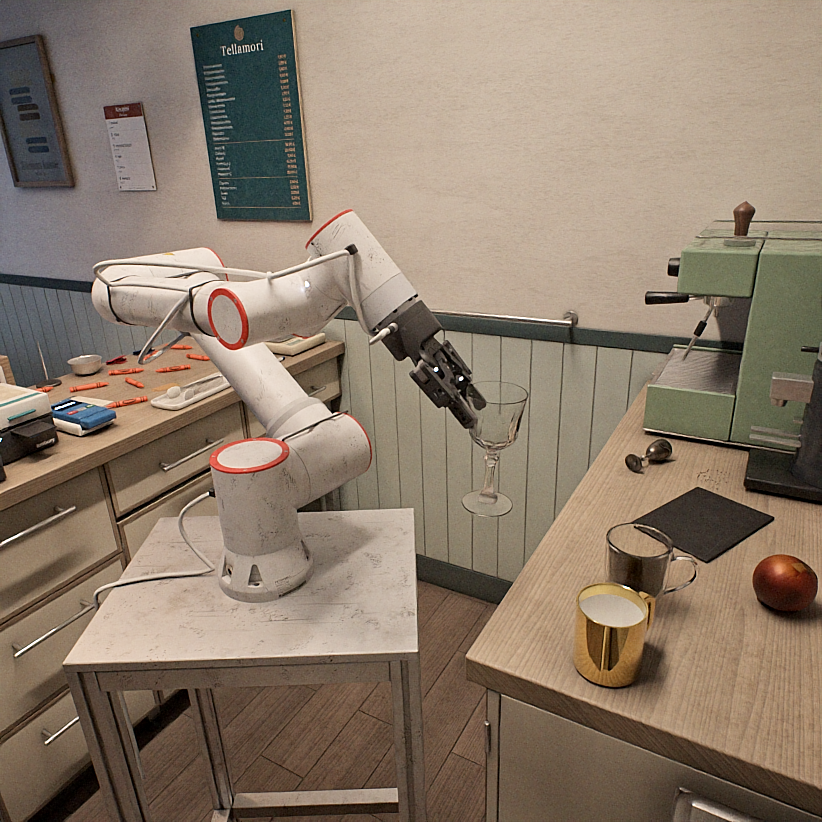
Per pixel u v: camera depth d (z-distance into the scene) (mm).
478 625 2172
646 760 721
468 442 2094
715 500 1124
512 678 780
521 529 2108
